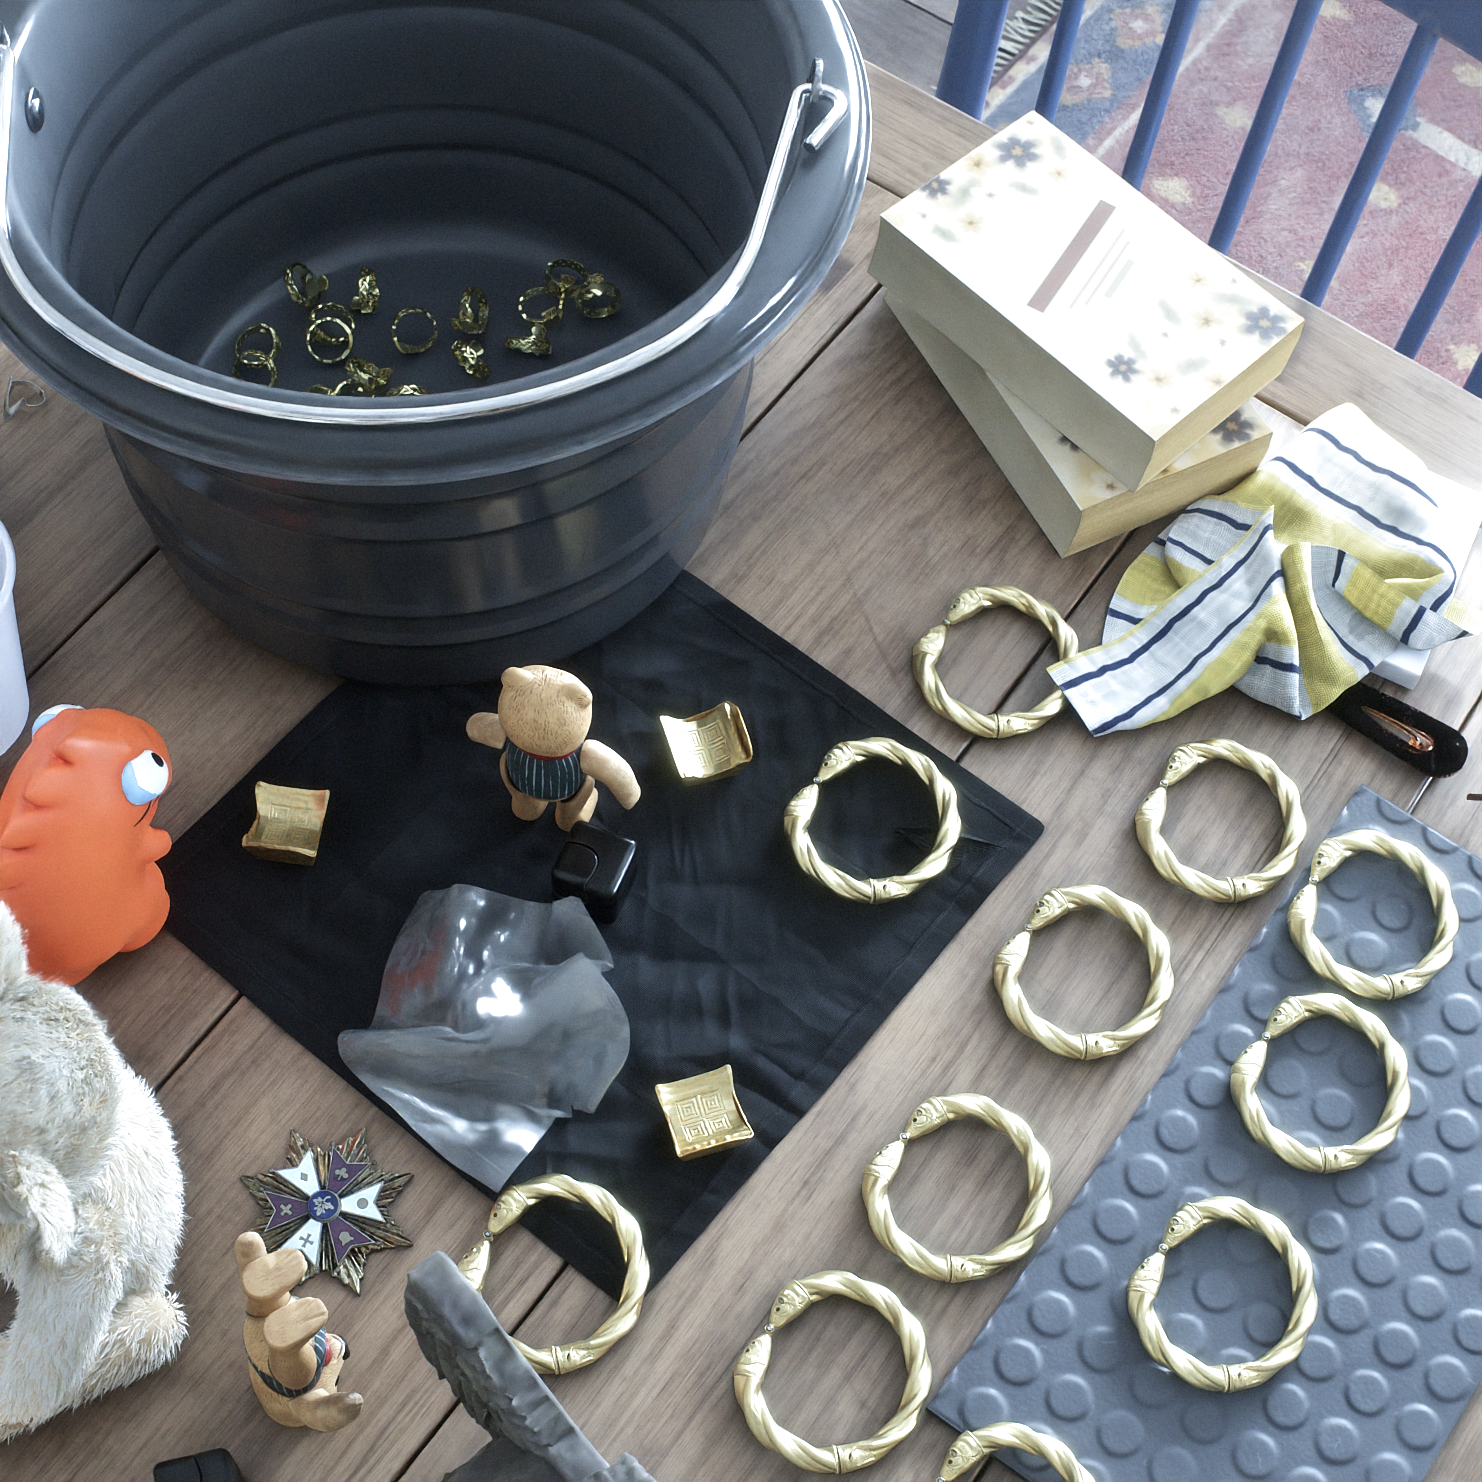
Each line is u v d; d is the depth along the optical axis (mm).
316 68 1097
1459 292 2211
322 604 987
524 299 1170
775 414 1158
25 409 1129
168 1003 987
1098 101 2311
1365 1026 994
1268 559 1091
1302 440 1144
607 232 1167
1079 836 1049
